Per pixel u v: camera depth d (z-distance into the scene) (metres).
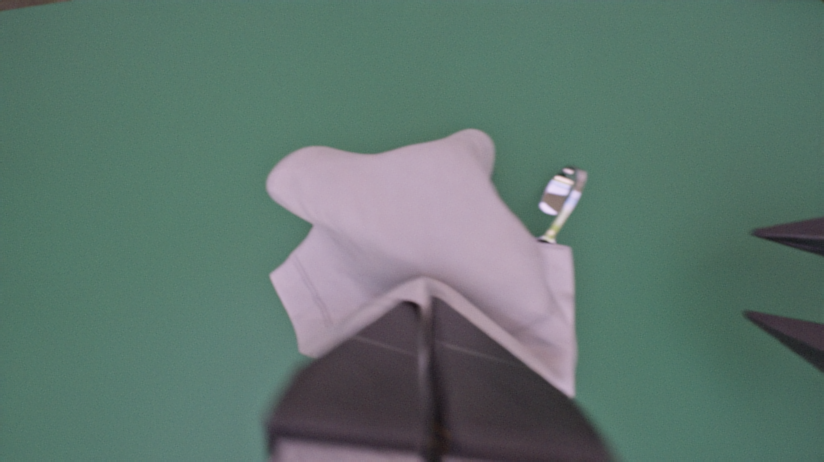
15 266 0.230
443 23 0.312
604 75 0.294
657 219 0.249
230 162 0.260
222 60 0.294
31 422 0.199
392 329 0.075
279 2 0.318
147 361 0.211
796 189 0.259
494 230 0.131
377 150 0.265
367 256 0.145
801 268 0.237
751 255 0.240
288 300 0.223
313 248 0.231
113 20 0.308
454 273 0.130
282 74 0.289
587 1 0.325
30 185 0.251
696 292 0.231
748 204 0.254
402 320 0.081
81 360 0.211
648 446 0.199
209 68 0.290
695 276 0.234
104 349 0.213
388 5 0.319
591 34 0.310
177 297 0.225
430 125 0.274
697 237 0.244
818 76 0.297
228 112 0.275
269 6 0.316
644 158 0.266
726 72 0.297
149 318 0.220
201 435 0.198
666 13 0.321
